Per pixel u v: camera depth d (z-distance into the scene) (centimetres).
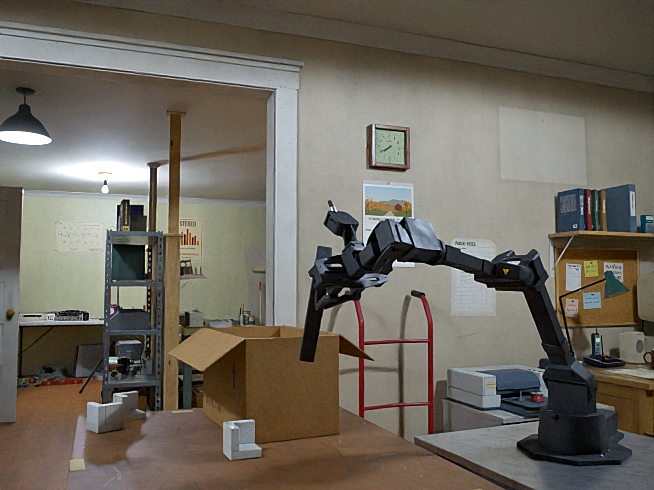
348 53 289.6
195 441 119.3
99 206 813.5
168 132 487.1
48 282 784.2
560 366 118.0
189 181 716.9
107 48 247.3
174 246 424.6
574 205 313.9
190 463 104.4
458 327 301.7
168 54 255.2
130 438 121.4
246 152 561.3
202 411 147.9
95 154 567.8
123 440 119.8
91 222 808.4
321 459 107.0
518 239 318.8
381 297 287.3
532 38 301.1
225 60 264.0
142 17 255.2
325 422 124.0
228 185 746.1
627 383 264.1
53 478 356.3
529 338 317.1
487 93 317.9
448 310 300.2
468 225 307.9
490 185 314.6
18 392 643.6
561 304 313.1
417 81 302.7
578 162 337.6
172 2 257.6
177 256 424.9
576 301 328.8
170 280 422.0
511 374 271.5
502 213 316.2
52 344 780.9
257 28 272.8
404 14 274.8
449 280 301.6
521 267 104.3
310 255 275.6
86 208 807.3
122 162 605.2
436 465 103.3
